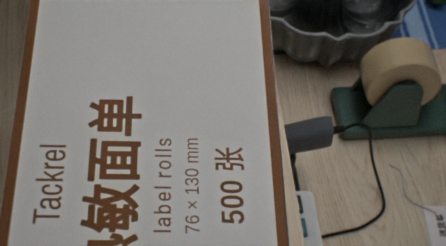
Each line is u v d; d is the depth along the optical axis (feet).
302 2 4.461
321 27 4.465
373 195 3.975
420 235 3.864
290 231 1.686
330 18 4.440
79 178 1.295
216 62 1.447
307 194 3.370
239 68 1.442
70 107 1.373
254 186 1.306
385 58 3.905
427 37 4.584
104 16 1.494
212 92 1.408
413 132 4.139
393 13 4.551
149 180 1.301
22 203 1.264
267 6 1.532
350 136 4.116
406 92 3.935
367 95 3.990
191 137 1.352
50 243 1.228
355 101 4.204
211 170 1.318
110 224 1.252
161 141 1.345
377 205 3.944
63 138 1.337
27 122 1.351
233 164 1.327
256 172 1.321
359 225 3.876
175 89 1.408
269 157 1.339
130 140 1.342
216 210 1.277
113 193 1.283
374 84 3.934
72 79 1.407
